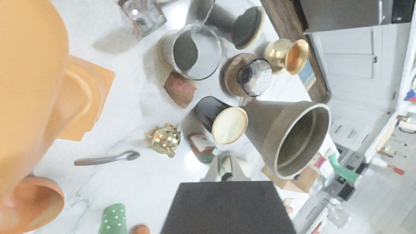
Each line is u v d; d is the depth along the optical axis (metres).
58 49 0.089
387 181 2.149
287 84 0.617
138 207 0.475
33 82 0.082
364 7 1.237
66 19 0.256
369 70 1.751
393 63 1.502
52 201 0.332
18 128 0.086
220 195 0.131
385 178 2.175
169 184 0.503
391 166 2.140
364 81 1.930
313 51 2.105
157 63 0.350
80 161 0.342
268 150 0.371
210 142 0.429
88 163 0.348
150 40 0.327
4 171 0.090
